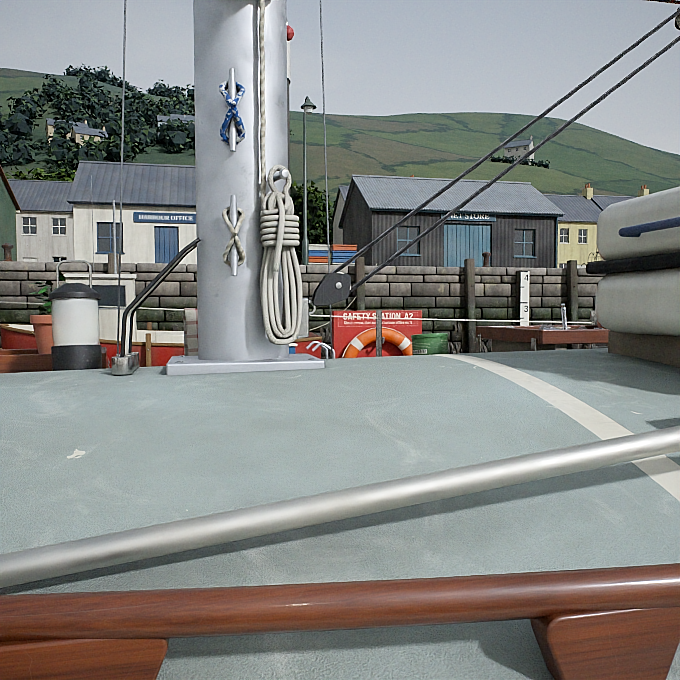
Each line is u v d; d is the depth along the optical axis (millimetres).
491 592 406
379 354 2521
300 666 425
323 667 425
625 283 1072
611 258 1126
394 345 5316
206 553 521
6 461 650
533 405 829
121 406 808
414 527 560
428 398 851
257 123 1038
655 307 997
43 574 460
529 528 564
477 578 415
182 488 607
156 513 568
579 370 1017
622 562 528
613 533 562
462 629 457
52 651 379
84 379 966
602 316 1134
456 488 536
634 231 983
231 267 1007
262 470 642
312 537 543
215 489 607
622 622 417
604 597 414
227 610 389
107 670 387
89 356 1179
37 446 684
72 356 1163
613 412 810
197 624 386
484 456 682
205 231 1048
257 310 1052
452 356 1205
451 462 667
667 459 688
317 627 395
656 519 583
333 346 5214
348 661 430
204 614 387
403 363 1094
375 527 558
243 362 1020
